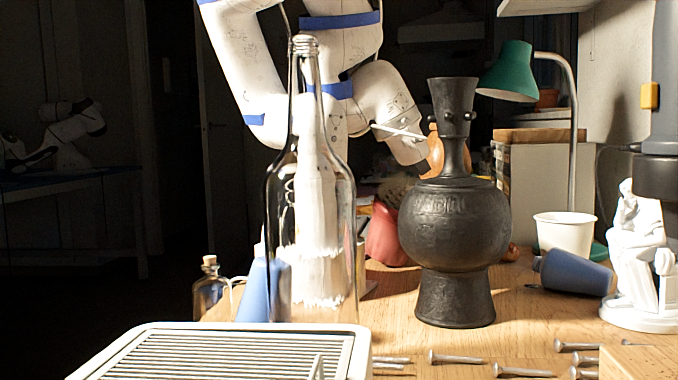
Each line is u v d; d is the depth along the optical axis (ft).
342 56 2.417
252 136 13.516
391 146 2.678
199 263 13.298
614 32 3.321
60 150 9.708
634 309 2.011
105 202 12.666
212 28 2.427
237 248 12.950
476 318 2.017
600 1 3.566
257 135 2.602
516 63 2.818
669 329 1.897
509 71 2.797
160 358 1.273
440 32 9.029
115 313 9.790
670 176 1.012
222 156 11.983
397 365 1.646
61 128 8.722
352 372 1.151
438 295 2.046
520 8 3.698
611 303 2.049
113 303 10.373
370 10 2.417
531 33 8.099
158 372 1.203
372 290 2.523
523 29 8.182
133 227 13.888
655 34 1.057
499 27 8.467
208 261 1.988
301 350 1.318
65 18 11.748
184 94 16.630
